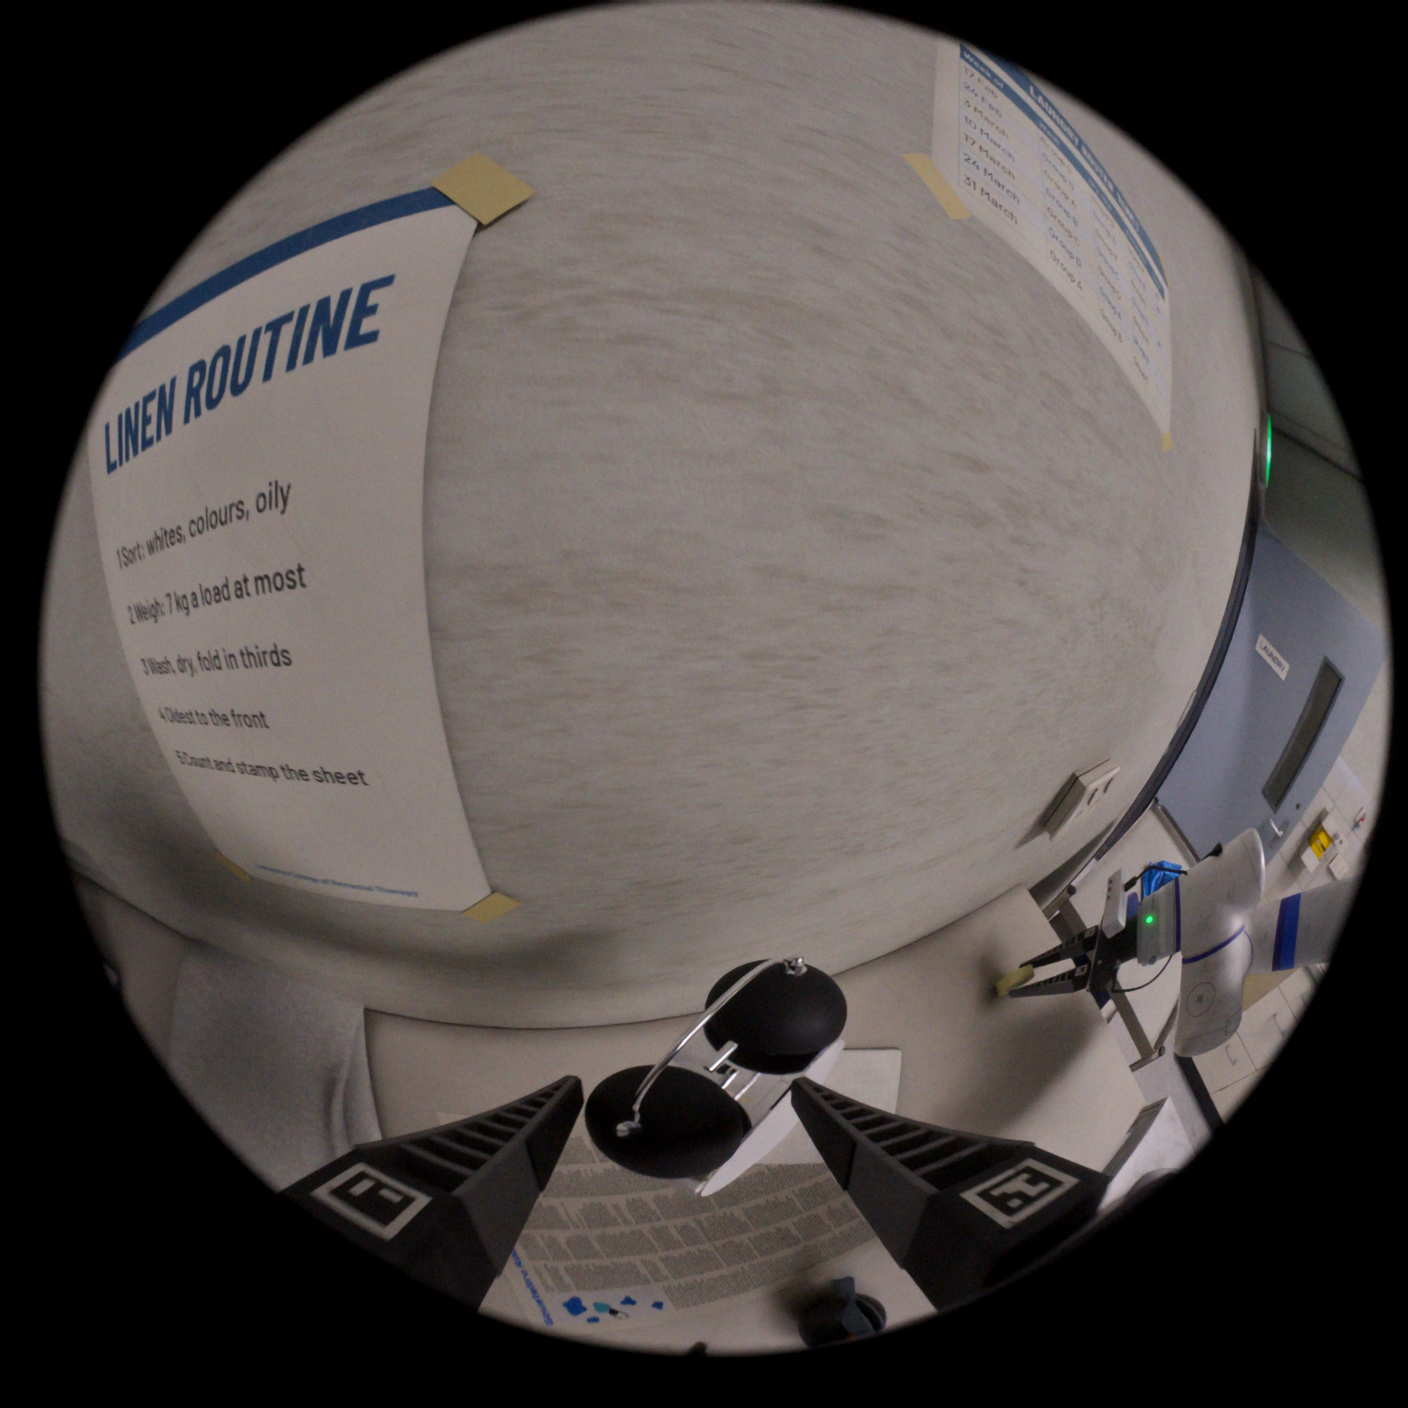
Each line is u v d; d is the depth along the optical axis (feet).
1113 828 3.217
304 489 0.261
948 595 0.577
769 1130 0.330
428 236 0.168
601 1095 0.306
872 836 0.868
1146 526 0.683
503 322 0.267
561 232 0.225
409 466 0.302
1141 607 0.859
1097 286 0.302
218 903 0.447
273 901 0.508
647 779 0.591
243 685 0.314
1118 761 1.572
